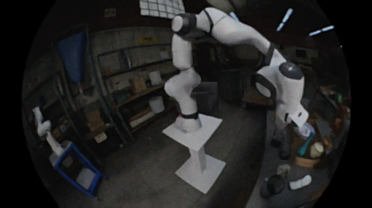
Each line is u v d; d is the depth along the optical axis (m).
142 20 1.951
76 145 0.757
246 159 0.947
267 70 0.208
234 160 0.997
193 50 3.229
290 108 0.167
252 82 3.193
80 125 1.225
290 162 0.222
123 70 1.654
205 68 3.797
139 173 1.008
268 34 5.226
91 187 0.474
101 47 1.363
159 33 2.386
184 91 0.511
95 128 1.206
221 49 5.759
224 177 0.826
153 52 2.407
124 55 1.838
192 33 0.334
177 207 0.577
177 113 2.476
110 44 1.502
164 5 2.399
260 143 1.082
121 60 1.672
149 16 2.030
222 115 2.004
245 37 0.235
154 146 1.507
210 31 0.278
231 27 0.222
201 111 1.619
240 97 2.500
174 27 0.302
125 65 1.918
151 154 1.342
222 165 0.974
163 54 2.656
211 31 0.278
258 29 5.634
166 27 2.486
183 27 0.289
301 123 0.141
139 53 2.115
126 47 1.819
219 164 0.999
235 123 1.663
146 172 1.029
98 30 1.143
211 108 1.620
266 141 0.414
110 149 1.334
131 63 1.831
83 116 1.290
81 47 0.752
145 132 1.921
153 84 2.170
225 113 2.048
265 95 0.241
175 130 0.687
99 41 1.277
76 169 0.758
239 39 0.246
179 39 0.395
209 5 4.089
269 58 0.215
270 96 0.216
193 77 0.536
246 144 1.164
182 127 0.655
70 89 0.976
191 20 0.270
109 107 1.777
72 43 0.571
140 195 0.695
